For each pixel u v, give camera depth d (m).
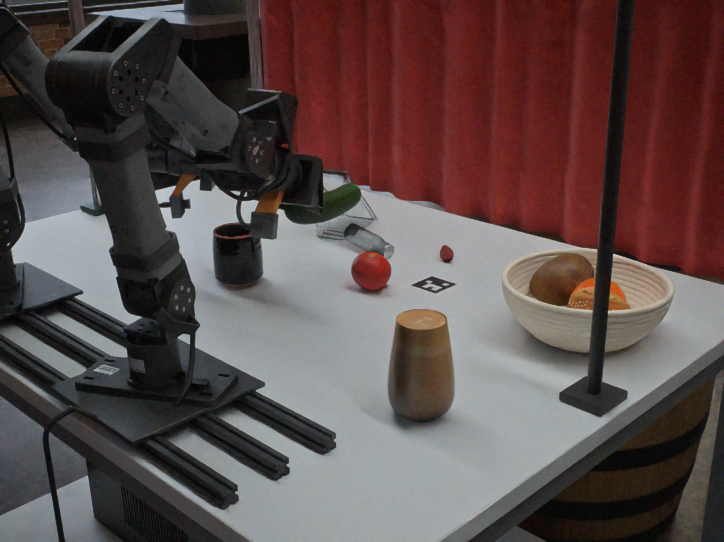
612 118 0.993
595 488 1.997
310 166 1.332
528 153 1.668
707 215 1.459
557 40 1.577
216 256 1.466
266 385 1.174
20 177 5.312
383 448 1.032
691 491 2.356
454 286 1.471
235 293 1.460
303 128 2.080
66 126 1.341
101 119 0.941
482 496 0.944
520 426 1.071
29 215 4.632
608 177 1.016
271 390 1.162
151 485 1.006
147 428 1.030
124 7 7.385
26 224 1.807
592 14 1.499
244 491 0.960
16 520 1.909
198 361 1.182
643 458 1.974
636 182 1.548
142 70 0.954
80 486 2.019
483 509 0.925
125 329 1.096
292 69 2.086
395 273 1.529
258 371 1.210
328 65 1.990
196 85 1.061
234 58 3.249
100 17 1.000
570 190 1.621
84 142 0.970
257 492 0.958
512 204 1.741
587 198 1.603
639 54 1.482
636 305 1.313
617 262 1.351
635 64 1.493
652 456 1.981
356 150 1.995
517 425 1.073
